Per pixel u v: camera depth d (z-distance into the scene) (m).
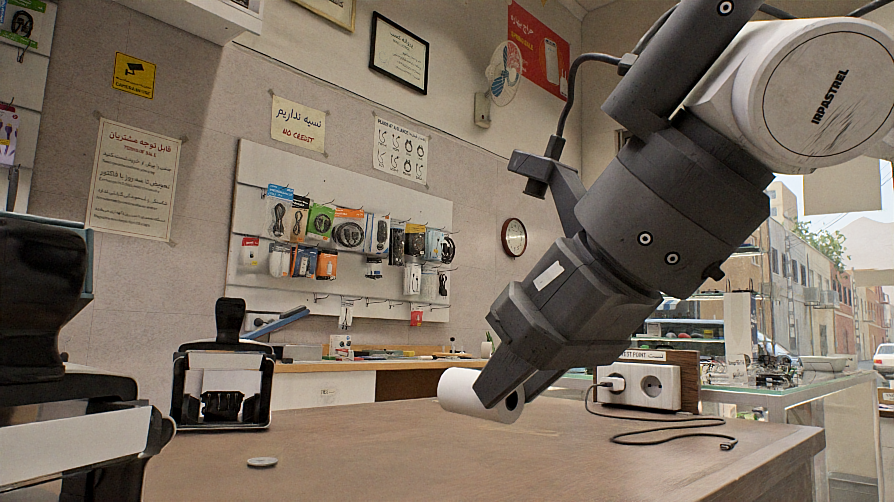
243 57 2.531
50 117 1.961
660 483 0.494
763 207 0.298
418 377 3.187
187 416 0.653
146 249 2.166
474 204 3.699
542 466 0.545
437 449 0.609
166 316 2.203
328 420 0.781
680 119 0.312
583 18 5.027
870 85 0.244
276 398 1.974
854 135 0.252
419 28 3.429
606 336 0.361
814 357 1.767
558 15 4.740
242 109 2.509
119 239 2.097
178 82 2.304
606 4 4.886
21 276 0.192
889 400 3.162
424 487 0.455
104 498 0.231
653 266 0.309
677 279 0.312
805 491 0.837
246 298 2.425
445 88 3.571
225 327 0.691
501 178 3.947
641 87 0.304
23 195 1.862
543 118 4.436
